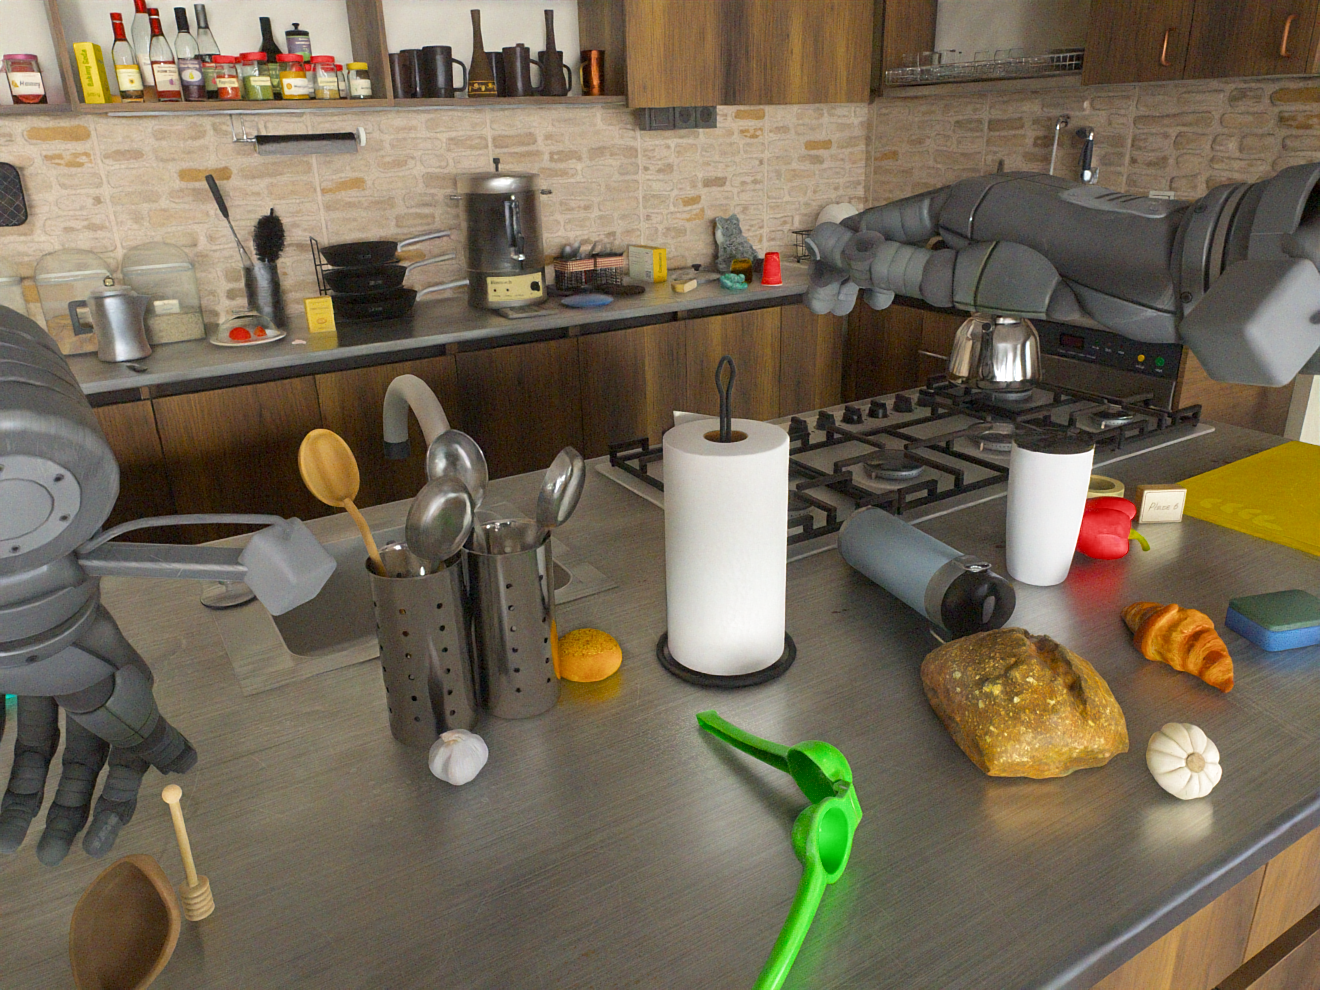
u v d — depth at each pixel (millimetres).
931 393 1861
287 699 978
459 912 705
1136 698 936
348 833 788
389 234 3243
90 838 457
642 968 654
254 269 2891
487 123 3305
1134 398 1738
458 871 744
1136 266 335
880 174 4142
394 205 3221
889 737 889
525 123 3367
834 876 716
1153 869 725
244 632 1108
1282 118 2773
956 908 695
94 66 2479
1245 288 242
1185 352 2546
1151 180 3134
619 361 3165
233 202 2972
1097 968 658
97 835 458
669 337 3239
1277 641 1001
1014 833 766
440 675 870
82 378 2412
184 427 2534
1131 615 1042
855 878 725
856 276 404
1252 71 2540
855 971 646
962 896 706
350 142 2932
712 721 890
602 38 3235
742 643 968
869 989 633
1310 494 1396
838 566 1230
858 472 1525
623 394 3210
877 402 1810
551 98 3063
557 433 3123
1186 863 730
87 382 2373
